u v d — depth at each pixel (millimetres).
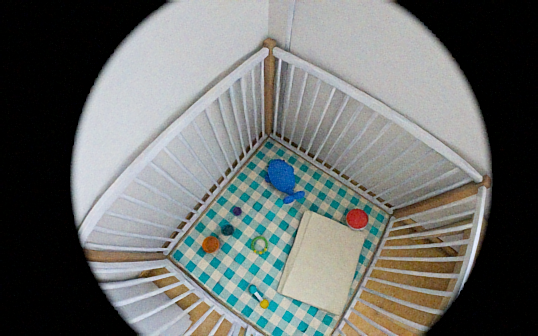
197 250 920
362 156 924
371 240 1005
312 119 929
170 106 507
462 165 555
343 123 828
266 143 1173
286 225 1001
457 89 436
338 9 470
